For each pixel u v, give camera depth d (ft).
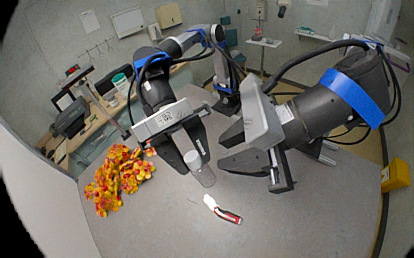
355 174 1.229
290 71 7.002
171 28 4.882
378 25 1.714
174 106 0.563
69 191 1.082
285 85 7.512
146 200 1.341
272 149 0.463
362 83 0.298
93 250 0.663
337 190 1.168
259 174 0.505
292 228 1.005
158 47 0.780
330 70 0.378
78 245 0.538
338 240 0.757
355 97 0.312
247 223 1.126
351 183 1.167
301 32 4.890
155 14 4.047
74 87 2.699
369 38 2.166
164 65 0.784
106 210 1.168
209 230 1.099
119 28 3.141
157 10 3.847
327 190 1.206
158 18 4.115
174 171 1.641
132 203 1.295
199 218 1.200
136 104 3.354
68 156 1.807
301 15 4.746
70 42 2.148
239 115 2.271
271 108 0.394
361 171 1.226
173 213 1.240
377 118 0.296
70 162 1.813
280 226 1.047
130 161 1.609
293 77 7.111
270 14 5.593
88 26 2.411
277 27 5.847
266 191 1.357
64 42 1.990
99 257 0.642
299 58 0.355
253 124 0.350
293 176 1.431
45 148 1.778
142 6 3.507
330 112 0.359
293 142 0.441
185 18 5.175
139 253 0.844
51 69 1.899
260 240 0.975
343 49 0.789
